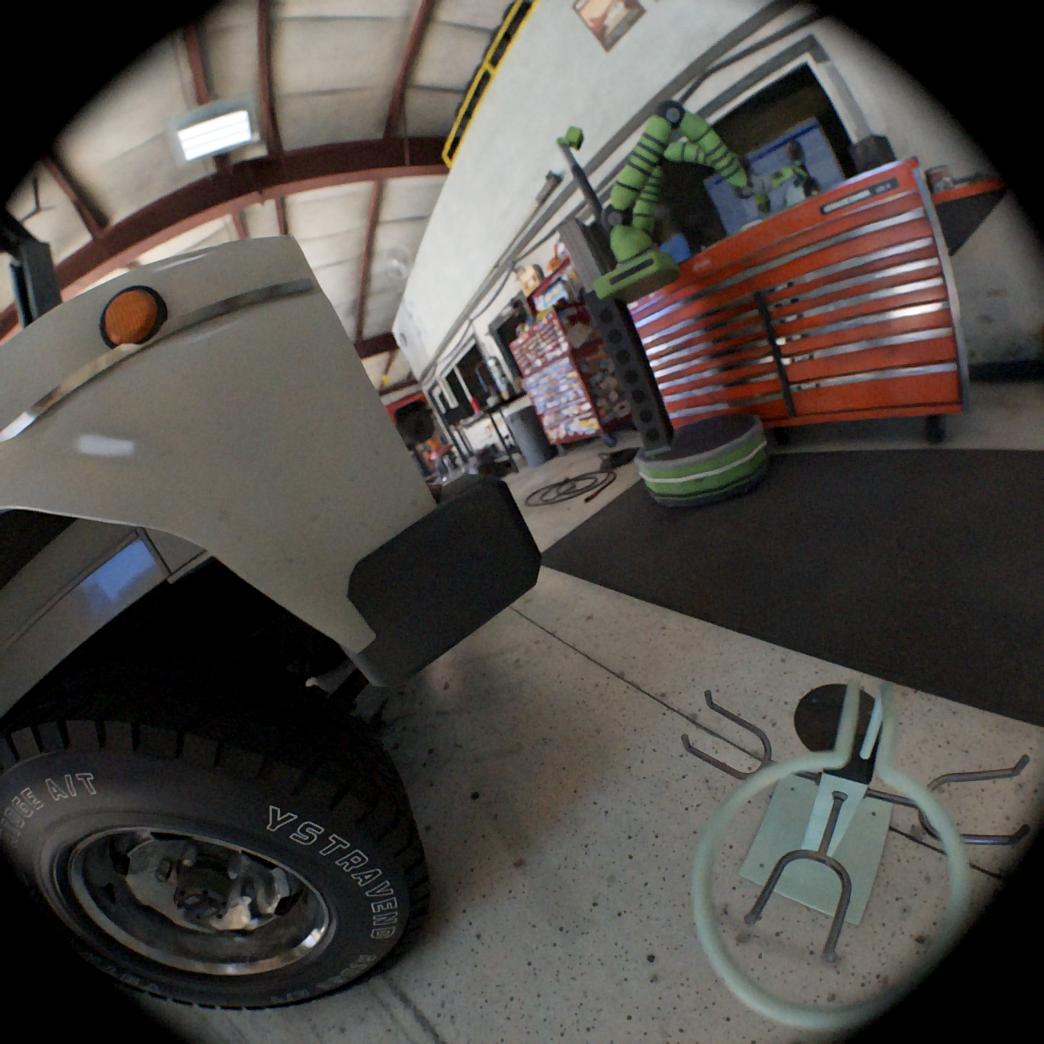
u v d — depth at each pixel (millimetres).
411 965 392
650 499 1767
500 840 596
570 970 333
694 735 626
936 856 204
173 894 284
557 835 564
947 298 633
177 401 218
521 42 1546
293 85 1753
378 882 359
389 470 343
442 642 351
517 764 762
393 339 9854
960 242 473
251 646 594
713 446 1285
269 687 412
